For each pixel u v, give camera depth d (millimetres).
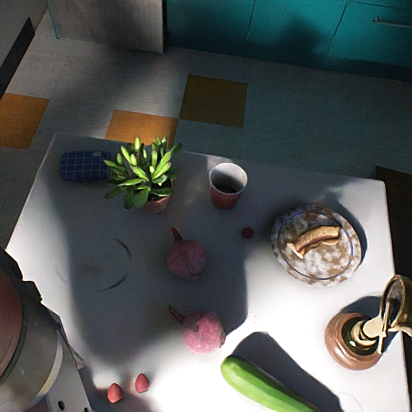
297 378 716
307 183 927
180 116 1981
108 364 702
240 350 731
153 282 781
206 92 2076
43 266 779
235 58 2221
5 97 1950
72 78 2048
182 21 2005
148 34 2043
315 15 1896
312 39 2002
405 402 710
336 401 702
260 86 2129
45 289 758
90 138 941
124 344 720
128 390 684
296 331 757
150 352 717
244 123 1992
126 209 856
